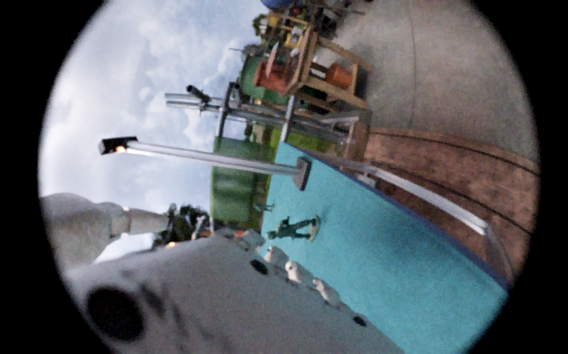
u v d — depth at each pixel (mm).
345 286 129
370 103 1077
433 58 434
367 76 1099
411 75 645
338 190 184
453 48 260
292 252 295
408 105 711
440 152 506
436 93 490
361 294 104
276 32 2763
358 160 1139
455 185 407
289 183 390
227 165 253
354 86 1034
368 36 1005
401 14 518
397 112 807
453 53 278
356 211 146
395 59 752
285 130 901
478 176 281
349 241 146
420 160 633
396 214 98
